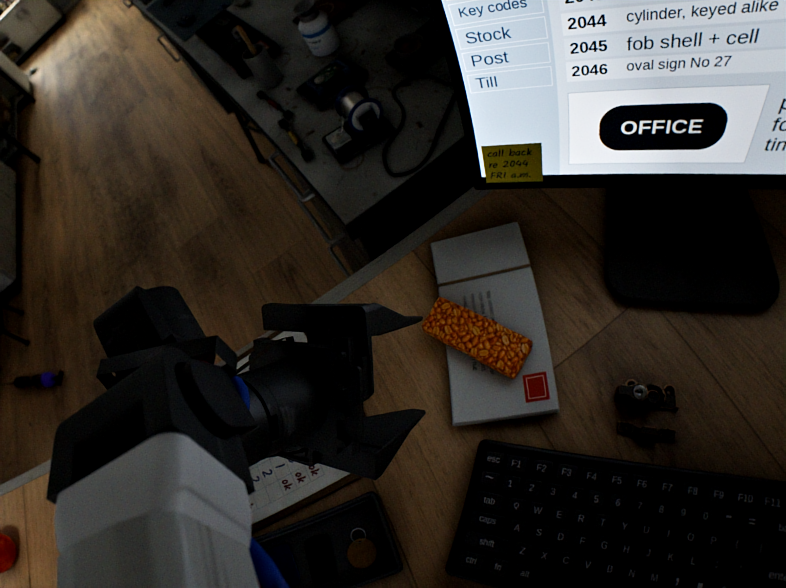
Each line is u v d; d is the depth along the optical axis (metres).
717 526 0.153
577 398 0.310
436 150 0.506
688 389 0.224
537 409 0.328
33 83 5.012
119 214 2.516
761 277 0.183
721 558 0.140
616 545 0.217
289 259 1.627
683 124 0.191
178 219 2.162
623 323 0.298
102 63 3.864
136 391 0.190
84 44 4.515
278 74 0.774
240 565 0.139
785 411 0.142
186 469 0.148
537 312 0.364
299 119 0.707
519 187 0.357
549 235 0.392
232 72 0.902
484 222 0.459
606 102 0.232
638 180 0.257
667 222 0.276
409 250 0.520
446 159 0.504
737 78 0.135
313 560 0.423
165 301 0.291
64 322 2.381
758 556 0.118
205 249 1.948
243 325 1.634
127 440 0.182
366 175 0.570
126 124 2.977
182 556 0.122
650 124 0.214
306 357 0.293
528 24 0.233
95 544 0.136
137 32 3.709
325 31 0.690
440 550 0.344
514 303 0.387
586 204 0.366
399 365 0.468
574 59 0.227
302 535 0.447
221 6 1.072
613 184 0.279
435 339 0.450
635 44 0.182
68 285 2.519
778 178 0.145
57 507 0.173
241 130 2.155
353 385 0.266
